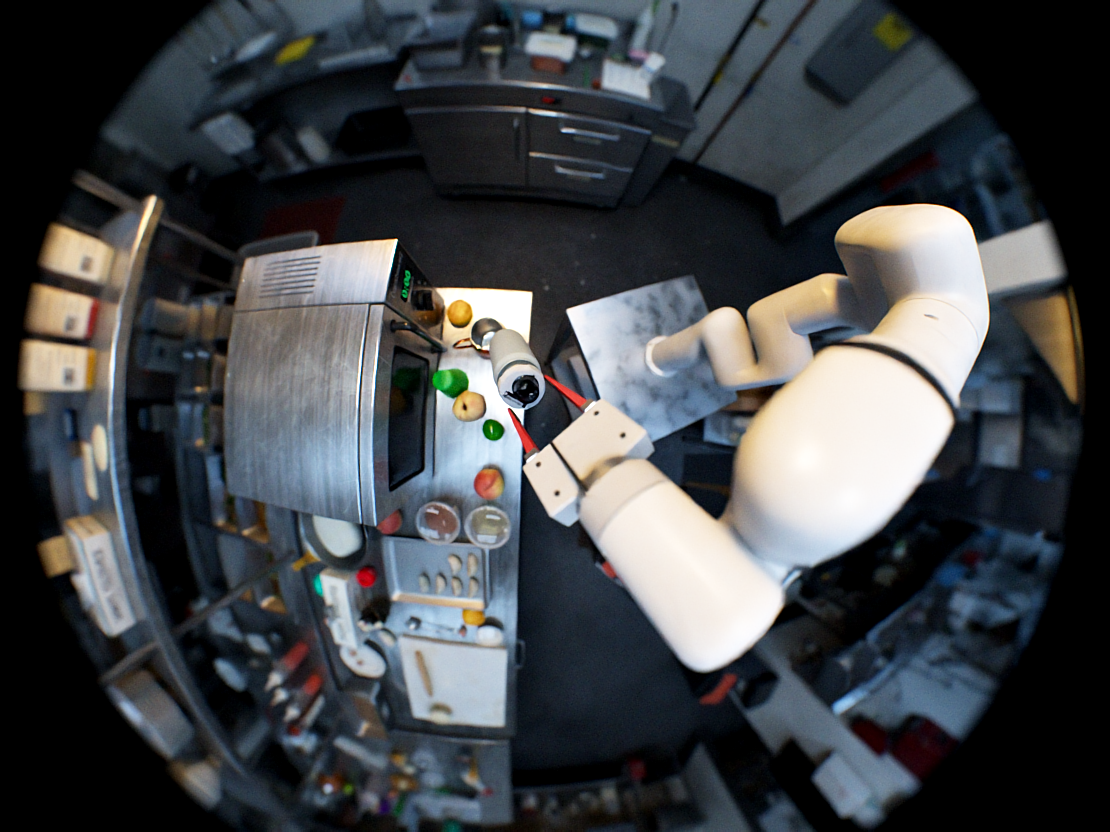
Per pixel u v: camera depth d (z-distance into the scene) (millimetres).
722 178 1638
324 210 1427
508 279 1582
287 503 355
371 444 372
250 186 1333
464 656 676
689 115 939
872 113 632
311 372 360
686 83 953
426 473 615
